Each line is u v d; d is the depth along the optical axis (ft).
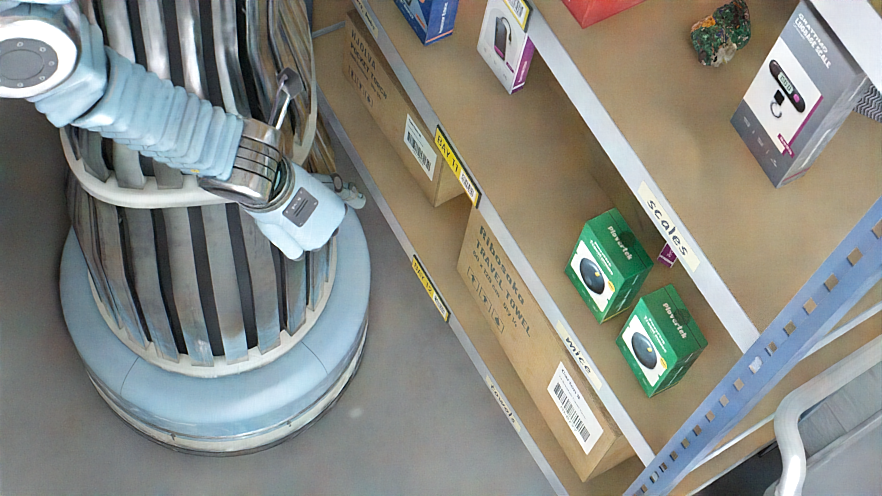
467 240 5.825
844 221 4.010
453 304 6.061
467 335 6.019
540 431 5.941
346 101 6.327
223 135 3.206
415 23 5.141
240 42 3.617
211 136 3.157
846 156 4.136
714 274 3.740
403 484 6.012
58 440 5.367
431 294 6.140
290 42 3.855
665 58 4.031
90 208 4.068
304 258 4.757
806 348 3.619
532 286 4.984
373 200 6.653
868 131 4.224
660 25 4.085
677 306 4.582
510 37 4.984
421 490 6.035
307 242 3.894
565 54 3.888
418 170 6.167
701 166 3.891
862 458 4.003
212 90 3.687
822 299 3.319
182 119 3.052
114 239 4.124
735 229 3.833
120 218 4.064
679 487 6.092
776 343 3.612
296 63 3.958
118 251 4.176
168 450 5.588
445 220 6.252
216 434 5.300
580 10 3.908
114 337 5.004
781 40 3.611
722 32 4.046
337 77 6.369
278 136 3.395
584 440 5.619
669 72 4.011
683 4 4.165
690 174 3.861
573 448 5.795
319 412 5.800
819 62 3.512
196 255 4.349
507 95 5.236
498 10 4.951
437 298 6.085
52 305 5.641
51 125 6.044
